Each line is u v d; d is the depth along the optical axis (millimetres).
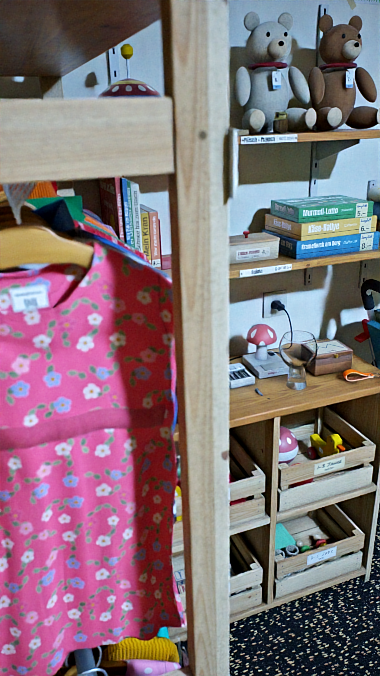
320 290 1778
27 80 1259
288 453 1684
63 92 1296
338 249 1454
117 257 527
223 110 445
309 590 1721
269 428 1449
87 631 694
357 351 1932
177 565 1817
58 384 553
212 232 480
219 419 556
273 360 1614
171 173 461
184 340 508
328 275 1768
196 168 454
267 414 1384
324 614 1703
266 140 1241
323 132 1291
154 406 604
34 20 558
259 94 1316
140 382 584
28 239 491
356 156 1649
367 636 1627
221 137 452
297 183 1609
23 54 822
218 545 620
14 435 544
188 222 468
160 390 605
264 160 1545
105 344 559
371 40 1534
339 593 1776
